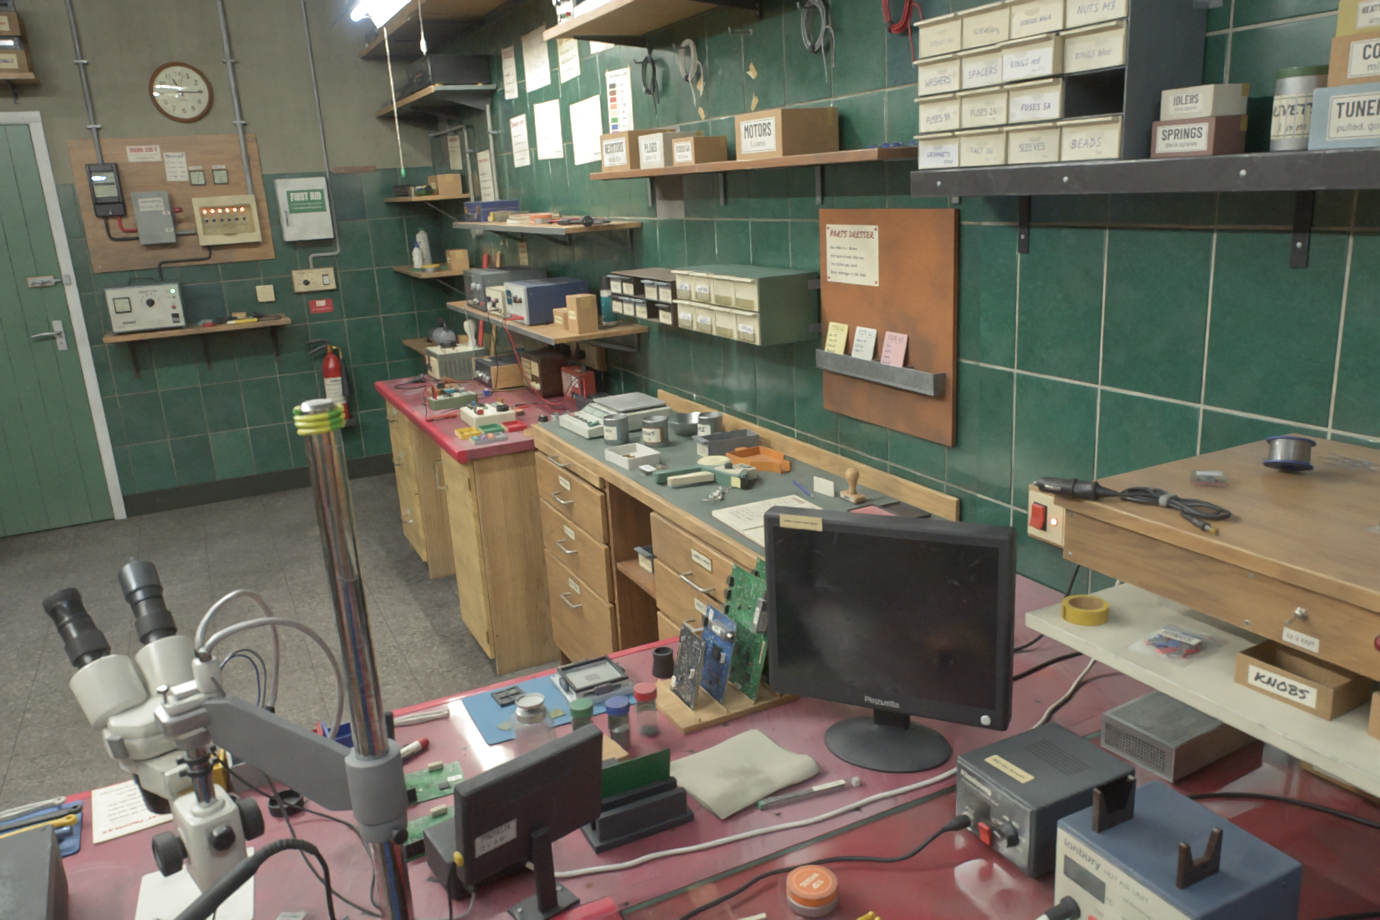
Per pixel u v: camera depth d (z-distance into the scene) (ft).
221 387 18.404
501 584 11.190
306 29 17.707
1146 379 5.465
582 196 12.500
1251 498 3.909
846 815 4.248
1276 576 3.325
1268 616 3.412
